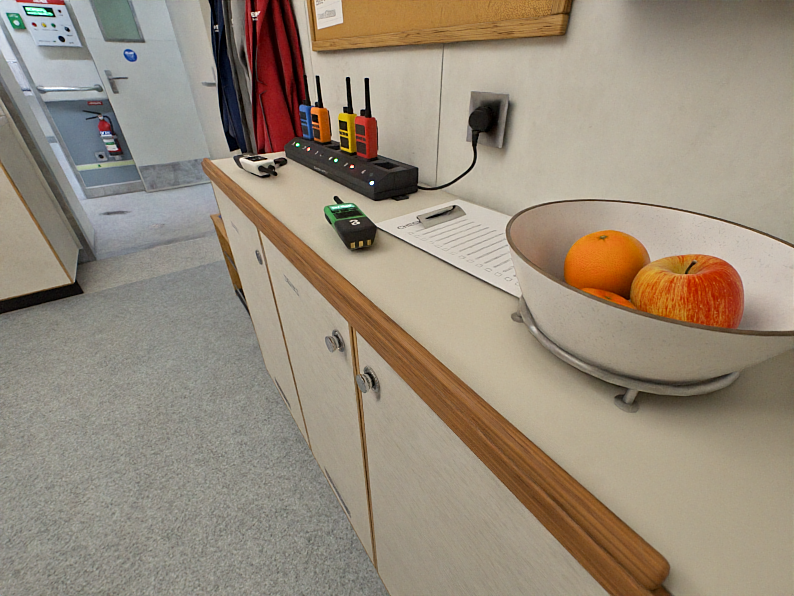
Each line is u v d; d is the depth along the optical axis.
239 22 1.165
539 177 0.568
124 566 0.946
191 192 3.729
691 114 0.392
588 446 0.250
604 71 0.447
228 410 1.374
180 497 1.097
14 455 1.215
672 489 0.225
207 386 1.477
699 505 0.217
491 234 0.553
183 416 1.350
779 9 0.319
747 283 0.315
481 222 0.596
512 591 0.319
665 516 0.212
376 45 0.766
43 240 1.819
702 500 0.219
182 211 3.244
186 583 0.915
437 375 0.284
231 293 2.079
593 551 0.201
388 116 0.838
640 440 0.254
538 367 0.316
